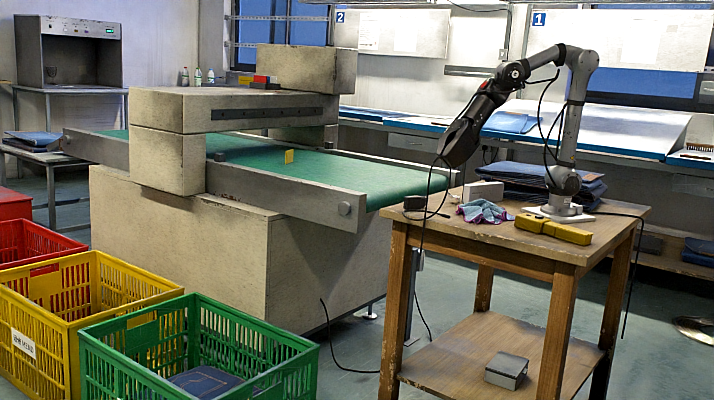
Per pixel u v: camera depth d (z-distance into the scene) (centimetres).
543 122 376.0
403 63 491.4
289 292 216.1
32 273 225.3
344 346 247.5
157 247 240.2
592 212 185.5
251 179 210.1
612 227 170.5
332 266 235.1
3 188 304.6
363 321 272.8
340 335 257.3
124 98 575.3
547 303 309.4
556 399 154.4
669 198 386.4
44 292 223.8
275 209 205.0
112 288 234.2
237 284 213.6
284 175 204.5
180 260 232.1
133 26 575.1
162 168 222.4
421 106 487.0
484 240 155.3
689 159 300.2
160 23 598.3
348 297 248.8
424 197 177.0
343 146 541.4
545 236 156.1
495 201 193.6
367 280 258.5
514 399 175.6
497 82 164.0
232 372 196.2
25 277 223.4
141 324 194.8
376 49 499.2
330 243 231.1
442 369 190.3
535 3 386.5
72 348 176.2
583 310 303.4
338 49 261.6
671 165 306.0
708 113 375.3
